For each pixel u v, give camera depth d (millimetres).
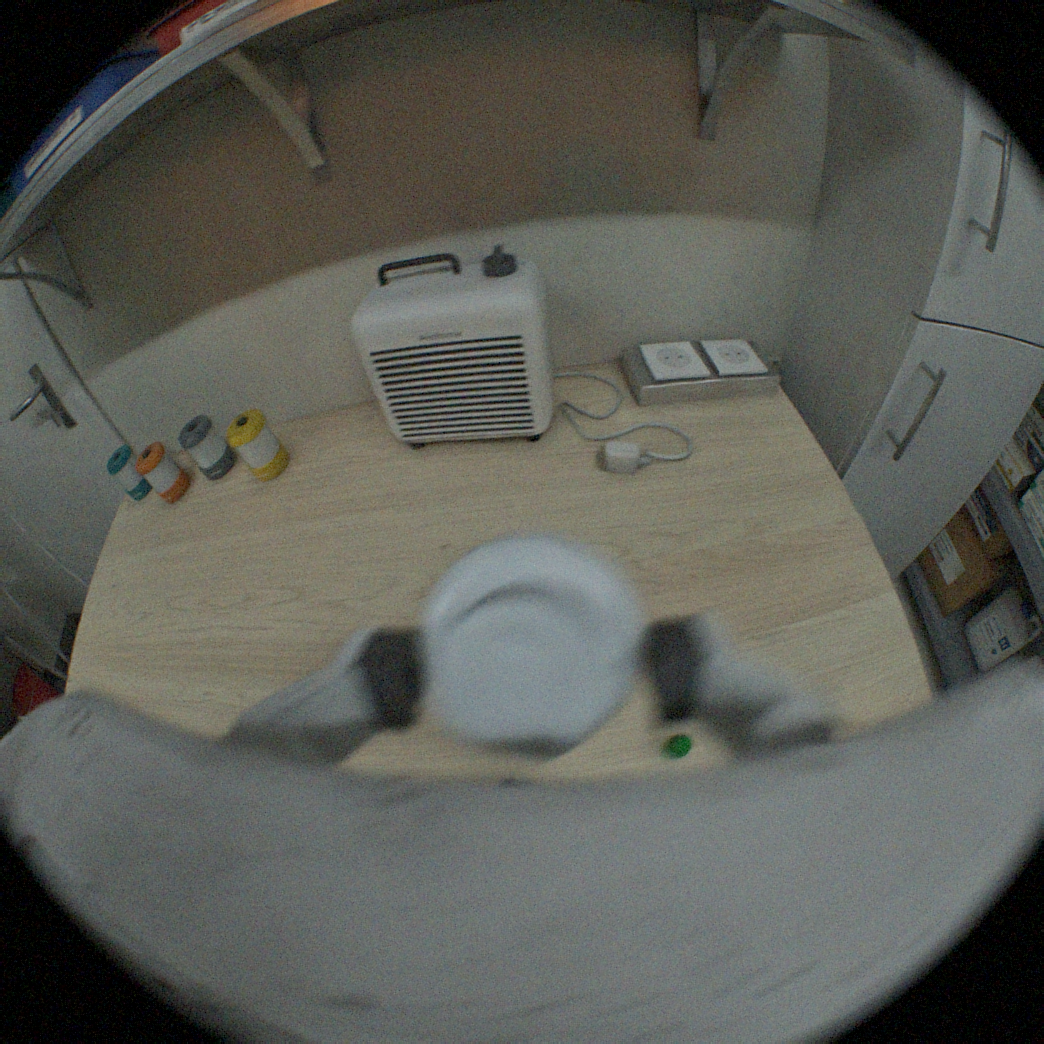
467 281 440
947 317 335
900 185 279
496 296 421
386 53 284
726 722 71
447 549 508
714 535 480
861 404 504
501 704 69
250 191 387
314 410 698
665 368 594
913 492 650
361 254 500
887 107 218
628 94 353
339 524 547
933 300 319
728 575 449
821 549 449
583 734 66
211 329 533
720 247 529
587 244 527
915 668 340
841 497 487
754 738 57
